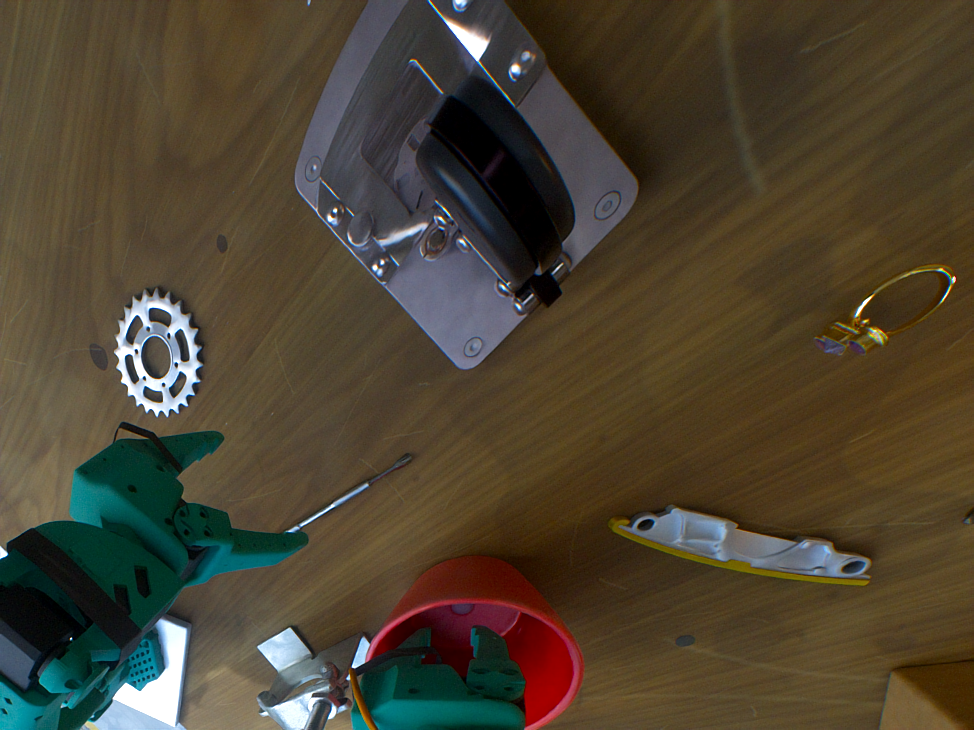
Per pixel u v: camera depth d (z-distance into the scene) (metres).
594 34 0.165
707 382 0.204
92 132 0.245
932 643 0.225
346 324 0.248
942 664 0.226
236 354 0.281
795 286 0.179
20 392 0.367
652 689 0.295
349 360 0.257
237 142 0.223
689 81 0.163
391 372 0.252
